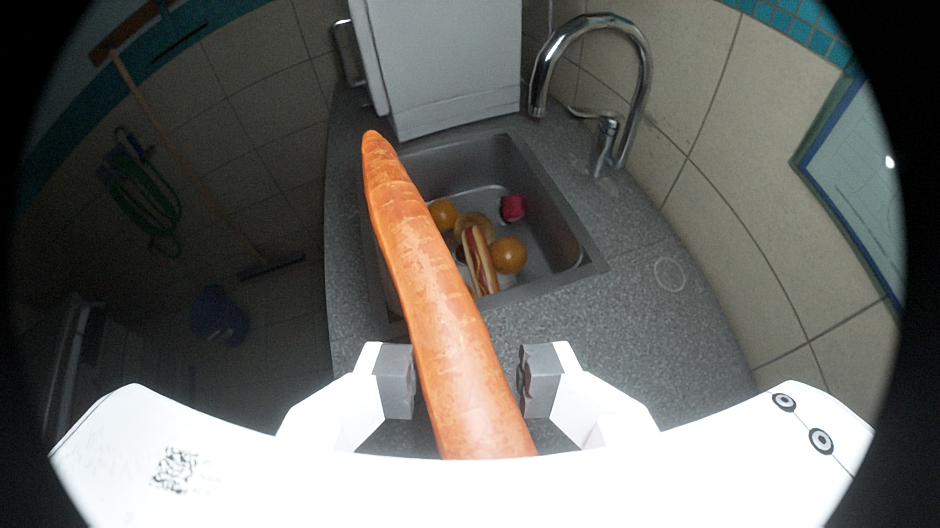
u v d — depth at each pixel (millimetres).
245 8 511
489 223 584
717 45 209
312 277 1499
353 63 816
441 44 443
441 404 76
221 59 605
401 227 98
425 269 92
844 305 128
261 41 626
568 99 629
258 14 548
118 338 716
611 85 464
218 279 1408
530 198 577
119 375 659
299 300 1430
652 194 470
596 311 372
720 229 329
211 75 629
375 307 400
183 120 692
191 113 691
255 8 528
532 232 620
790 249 206
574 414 70
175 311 1450
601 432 53
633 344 341
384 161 114
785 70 135
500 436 70
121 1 250
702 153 322
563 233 478
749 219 269
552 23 539
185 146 772
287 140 961
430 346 83
